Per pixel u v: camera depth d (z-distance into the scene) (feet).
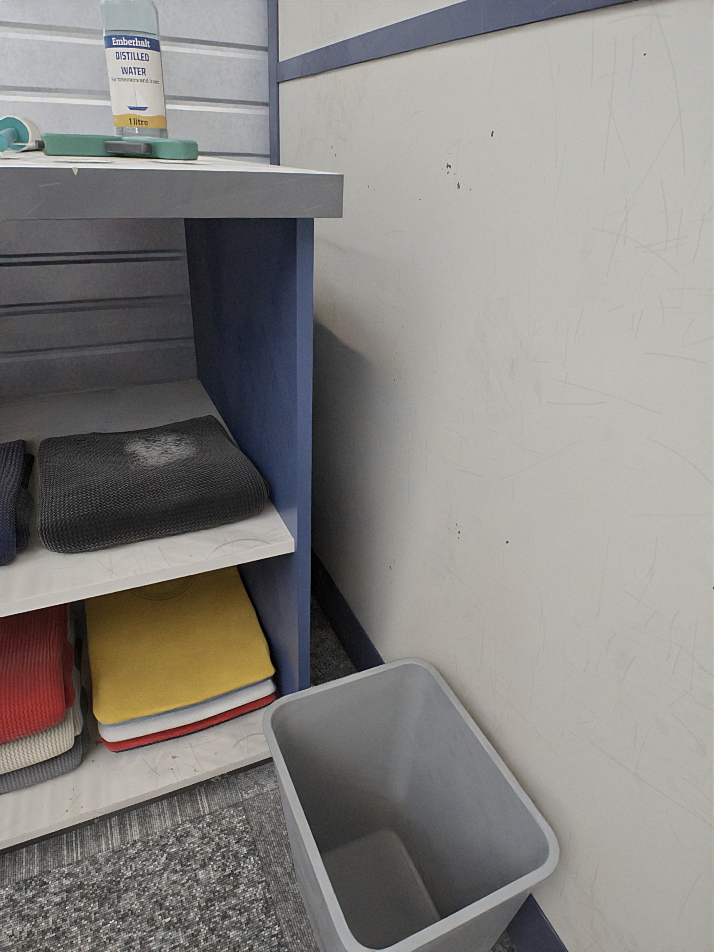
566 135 1.484
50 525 2.128
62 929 2.456
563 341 1.624
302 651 2.657
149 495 2.303
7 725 2.377
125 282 3.587
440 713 2.384
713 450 1.266
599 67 1.356
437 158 2.015
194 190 1.477
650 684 1.537
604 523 1.597
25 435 3.086
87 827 2.849
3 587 2.043
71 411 3.383
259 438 2.635
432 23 1.884
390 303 2.508
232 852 2.788
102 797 2.636
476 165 1.832
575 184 1.487
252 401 2.640
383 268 2.512
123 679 2.840
